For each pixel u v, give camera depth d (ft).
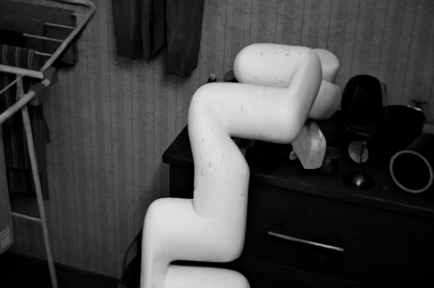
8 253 8.951
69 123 7.910
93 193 8.218
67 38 6.711
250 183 5.984
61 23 7.047
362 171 5.961
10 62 6.676
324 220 5.922
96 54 7.445
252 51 4.405
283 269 6.248
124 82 7.486
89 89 7.649
